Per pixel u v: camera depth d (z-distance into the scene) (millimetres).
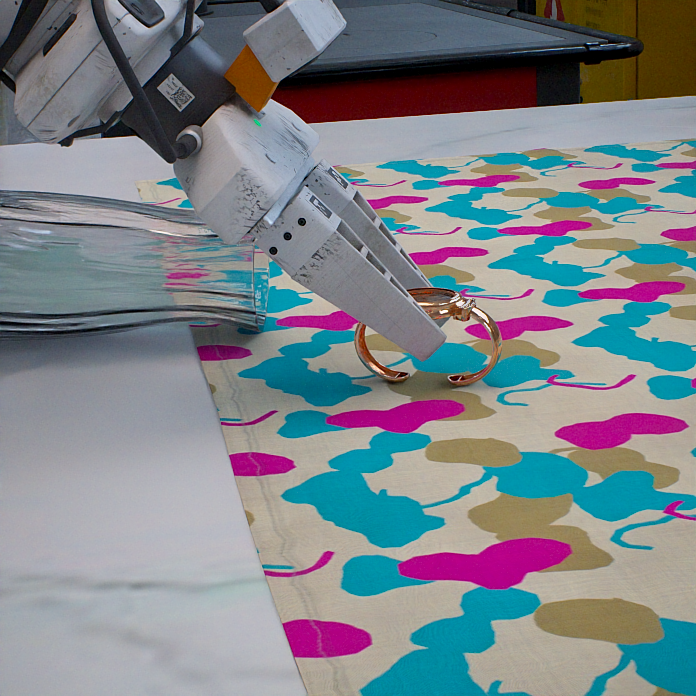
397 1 3050
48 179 1339
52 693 532
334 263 758
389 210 1175
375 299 769
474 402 779
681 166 1279
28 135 7186
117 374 845
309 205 752
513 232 1097
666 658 536
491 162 1325
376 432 746
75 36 699
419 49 2388
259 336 896
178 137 743
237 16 2918
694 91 3473
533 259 1027
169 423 772
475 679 528
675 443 718
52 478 711
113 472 715
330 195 809
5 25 744
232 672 541
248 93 769
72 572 619
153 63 752
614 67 3483
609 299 936
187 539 644
